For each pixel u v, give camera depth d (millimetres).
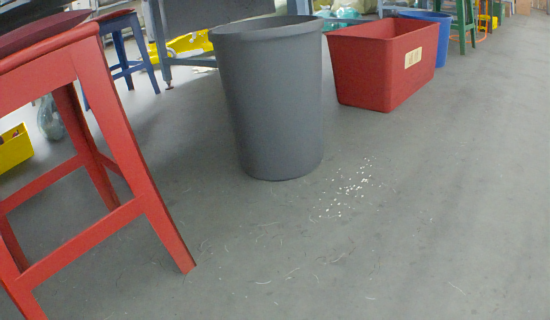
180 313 496
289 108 711
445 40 1469
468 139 891
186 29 1612
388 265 546
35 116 1771
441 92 1240
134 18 1411
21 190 543
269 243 631
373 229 631
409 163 818
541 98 1136
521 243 519
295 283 539
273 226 673
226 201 763
